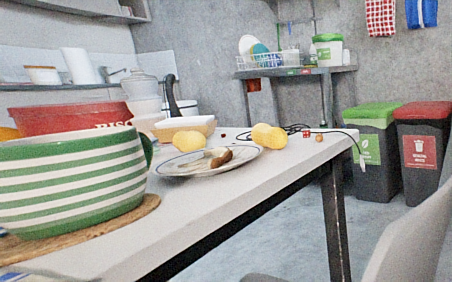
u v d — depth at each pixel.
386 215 1.804
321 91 2.524
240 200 0.382
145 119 0.796
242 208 0.385
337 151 0.610
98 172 0.319
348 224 1.738
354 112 1.898
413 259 0.161
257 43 2.336
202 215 0.335
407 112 1.750
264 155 0.557
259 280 0.655
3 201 0.308
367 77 2.314
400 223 0.159
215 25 2.876
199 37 2.990
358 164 1.980
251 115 2.879
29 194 0.307
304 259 1.454
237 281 1.346
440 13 2.018
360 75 2.336
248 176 0.449
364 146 1.931
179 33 3.096
